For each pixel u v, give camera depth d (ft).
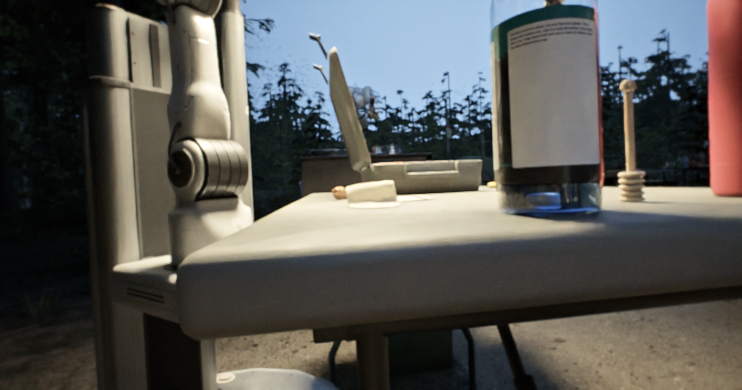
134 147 2.498
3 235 11.690
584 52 0.813
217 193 2.263
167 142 2.685
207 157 2.139
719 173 1.133
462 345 5.723
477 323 0.953
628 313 6.704
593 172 0.826
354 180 7.254
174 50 2.292
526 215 0.875
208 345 2.912
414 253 0.593
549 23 0.810
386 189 1.542
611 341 5.626
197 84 2.249
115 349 2.418
